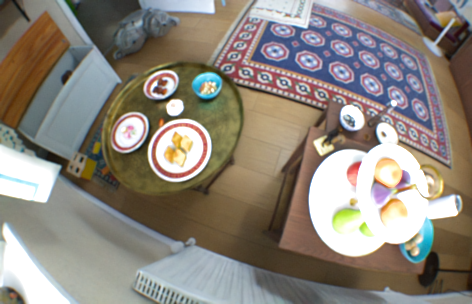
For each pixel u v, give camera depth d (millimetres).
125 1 1934
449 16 1217
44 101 989
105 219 791
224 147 647
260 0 1689
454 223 888
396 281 821
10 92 634
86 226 572
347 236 446
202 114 692
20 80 686
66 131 992
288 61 1358
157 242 848
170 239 963
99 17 1849
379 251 461
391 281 827
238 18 1581
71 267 289
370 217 311
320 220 456
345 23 1578
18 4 430
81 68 940
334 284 863
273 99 1250
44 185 219
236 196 1048
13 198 342
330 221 462
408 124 1170
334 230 441
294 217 511
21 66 652
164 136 648
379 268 443
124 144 650
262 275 688
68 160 1146
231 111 693
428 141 1118
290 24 1529
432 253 831
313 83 1284
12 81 623
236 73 1322
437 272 768
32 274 165
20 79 683
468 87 1110
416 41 1604
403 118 1188
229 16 1601
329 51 1407
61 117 920
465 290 642
